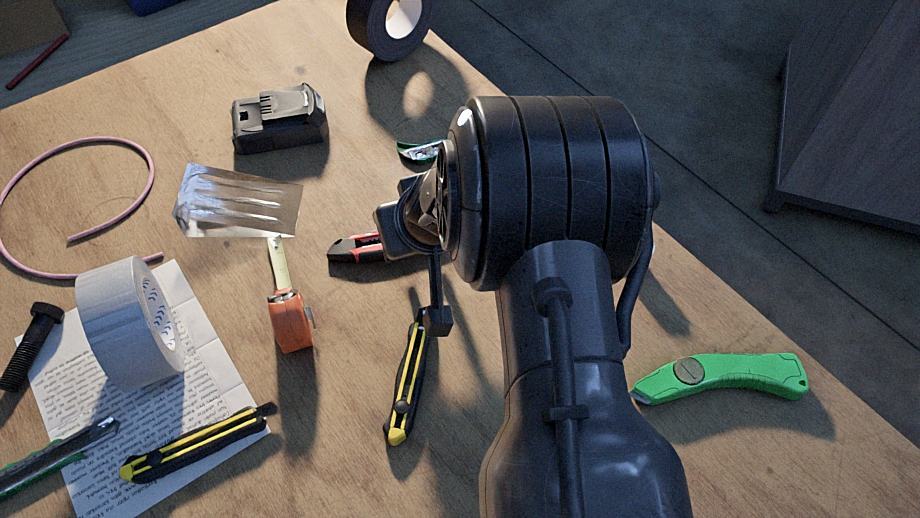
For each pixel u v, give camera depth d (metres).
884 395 1.486
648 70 2.153
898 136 1.472
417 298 0.709
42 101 0.895
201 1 2.045
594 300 0.206
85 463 0.604
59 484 0.594
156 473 0.584
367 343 0.677
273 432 0.622
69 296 0.711
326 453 0.610
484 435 0.620
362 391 0.646
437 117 0.875
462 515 0.577
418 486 0.592
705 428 0.623
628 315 0.231
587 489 0.173
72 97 0.899
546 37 2.256
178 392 0.645
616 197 0.207
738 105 2.053
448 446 0.613
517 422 0.199
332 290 0.715
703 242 1.740
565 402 0.185
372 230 0.743
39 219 0.774
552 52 2.208
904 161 1.517
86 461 0.605
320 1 1.030
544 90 2.096
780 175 1.712
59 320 0.679
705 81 2.120
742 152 1.934
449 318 0.607
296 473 0.599
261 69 0.933
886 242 1.739
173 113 0.880
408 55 0.951
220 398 0.641
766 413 0.632
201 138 0.852
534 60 2.184
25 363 0.647
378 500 0.585
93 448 0.612
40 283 0.721
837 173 1.608
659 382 0.629
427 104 0.890
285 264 0.721
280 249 0.734
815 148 1.573
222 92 0.905
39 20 1.870
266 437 0.619
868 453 0.609
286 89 0.839
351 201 0.789
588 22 2.305
